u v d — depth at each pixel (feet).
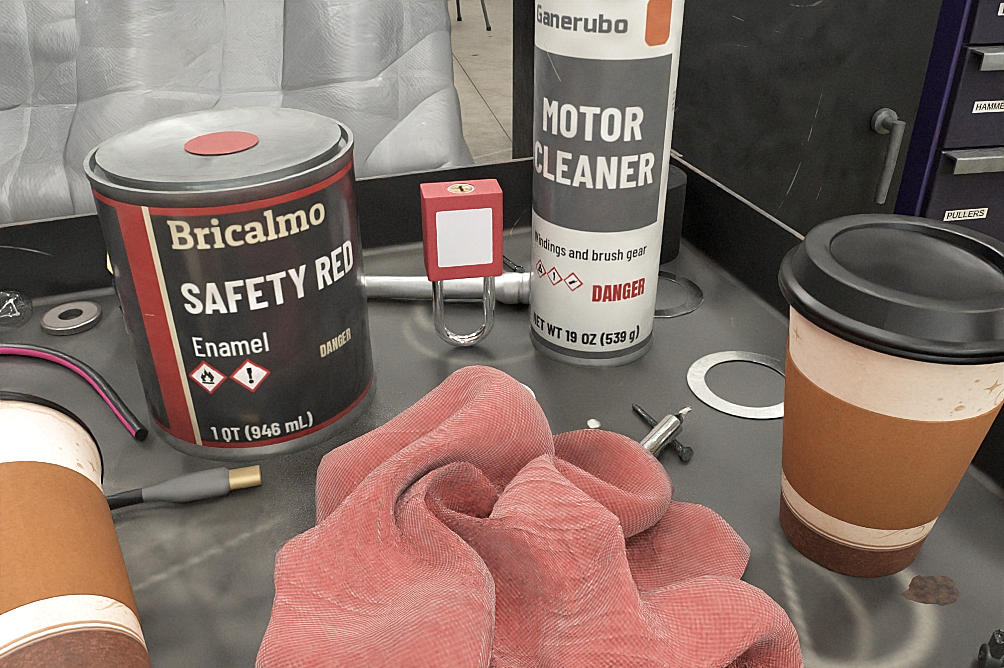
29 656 0.695
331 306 1.164
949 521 1.092
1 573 0.741
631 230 1.293
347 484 1.035
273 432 1.190
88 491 0.882
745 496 1.138
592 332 1.377
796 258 0.922
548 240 1.336
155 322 1.107
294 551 0.831
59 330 1.496
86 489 0.881
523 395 1.027
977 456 1.171
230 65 3.284
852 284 0.831
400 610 0.762
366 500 0.859
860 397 0.866
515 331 1.513
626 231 1.291
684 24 3.357
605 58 1.154
